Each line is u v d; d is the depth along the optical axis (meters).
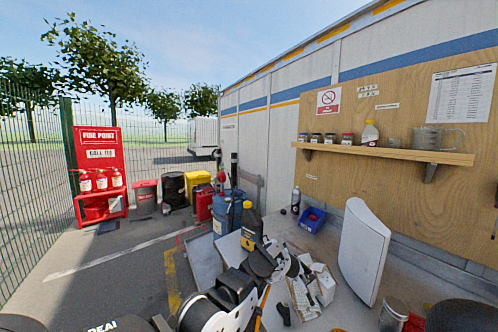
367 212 0.467
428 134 0.524
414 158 0.480
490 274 0.429
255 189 1.577
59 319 0.803
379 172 0.657
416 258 0.533
